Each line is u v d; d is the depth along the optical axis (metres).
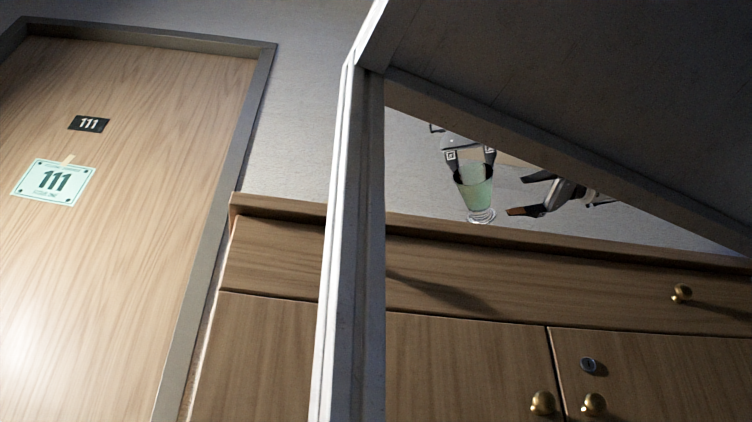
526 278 0.787
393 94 0.641
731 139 0.714
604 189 0.739
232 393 0.593
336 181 0.506
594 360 0.701
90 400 0.988
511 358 0.685
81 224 1.289
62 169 1.406
